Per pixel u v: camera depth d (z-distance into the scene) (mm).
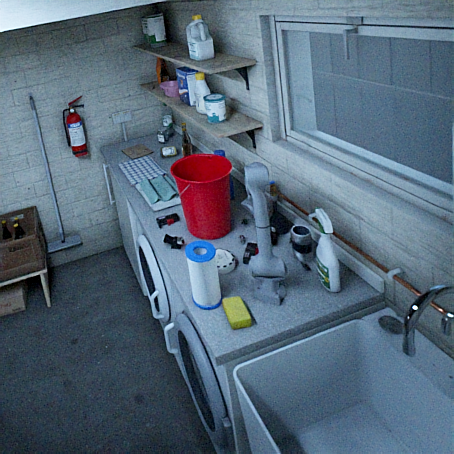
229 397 1226
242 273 1489
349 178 1379
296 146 1685
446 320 831
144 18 2695
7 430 1928
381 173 1269
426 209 1138
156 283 1978
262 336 1219
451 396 1005
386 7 1069
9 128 2827
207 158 1858
